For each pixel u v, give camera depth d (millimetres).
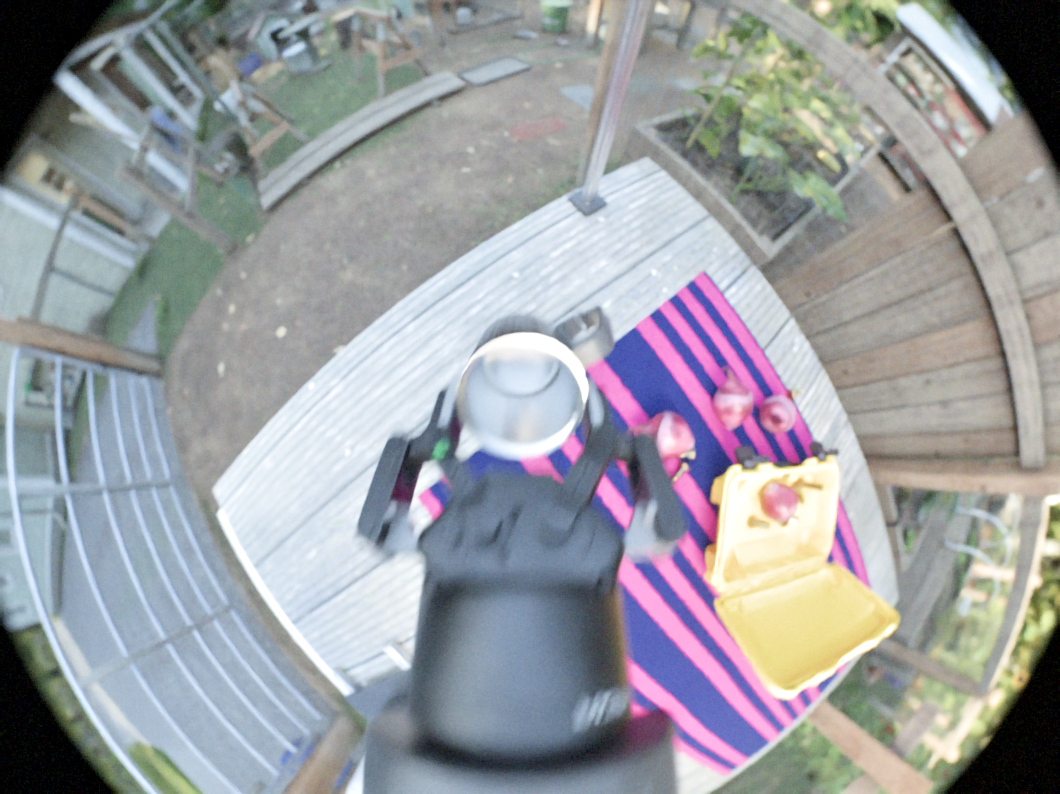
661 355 510
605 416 161
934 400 477
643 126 1013
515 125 1643
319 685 1160
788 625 301
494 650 61
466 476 123
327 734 908
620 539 109
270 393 1390
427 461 151
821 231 1627
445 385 500
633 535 116
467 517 107
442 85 1628
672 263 538
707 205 1039
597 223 545
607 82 793
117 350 957
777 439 495
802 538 458
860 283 606
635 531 117
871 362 698
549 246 535
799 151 1144
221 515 457
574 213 547
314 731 869
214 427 1353
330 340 1432
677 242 545
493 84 1721
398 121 1653
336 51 1912
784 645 268
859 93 231
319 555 456
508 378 242
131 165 456
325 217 1533
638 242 541
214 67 1324
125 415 1322
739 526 466
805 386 514
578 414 170
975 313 252
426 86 1629
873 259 518
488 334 184
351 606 445
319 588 447
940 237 276
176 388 1373
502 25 1930
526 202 1549
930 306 395
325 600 444
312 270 1483
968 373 324
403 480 148
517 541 109
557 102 1692
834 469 414
